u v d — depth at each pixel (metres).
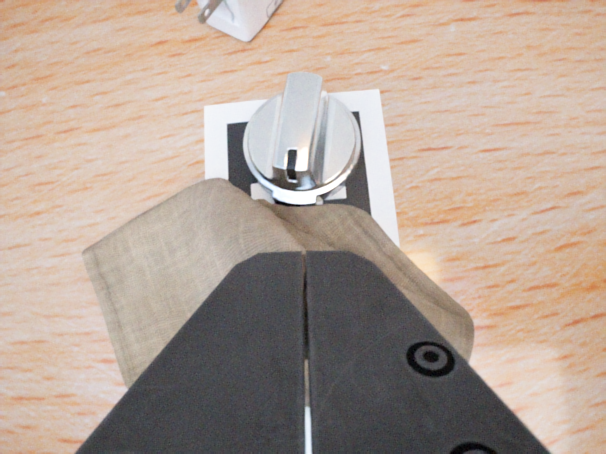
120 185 0.238
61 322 0.224
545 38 0.246
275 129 0.224
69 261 0.230
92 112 0.249
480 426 0.061
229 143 0.240
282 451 0.058
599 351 0.207
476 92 0.240
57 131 0.248
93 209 0.236
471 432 0.060
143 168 0.240
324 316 0.084
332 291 0.090
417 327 0.081
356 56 0.248
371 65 0.247
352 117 0.226
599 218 0.222
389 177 0.232
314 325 0.081
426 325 0.081
